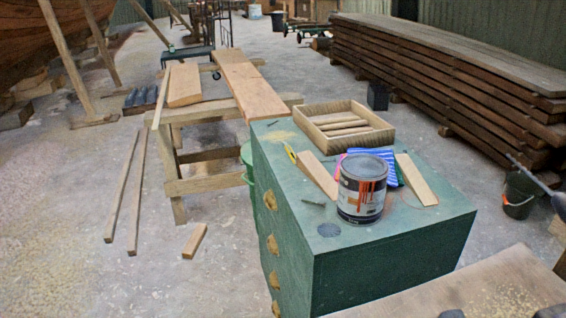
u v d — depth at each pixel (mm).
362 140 1043
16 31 3230
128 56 7035
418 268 821
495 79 2246
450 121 2911
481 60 2376
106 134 3327
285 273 1035
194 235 1915
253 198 1800
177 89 2112
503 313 479
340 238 722
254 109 1760
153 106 3768
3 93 3767
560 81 1984
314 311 790
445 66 2814
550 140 1813
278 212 990
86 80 5413
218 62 2763
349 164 745
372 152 950
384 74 3911
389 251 747
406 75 3506
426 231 750
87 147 3082
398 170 906
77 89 3354
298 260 829
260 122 1276
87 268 1720
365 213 729
